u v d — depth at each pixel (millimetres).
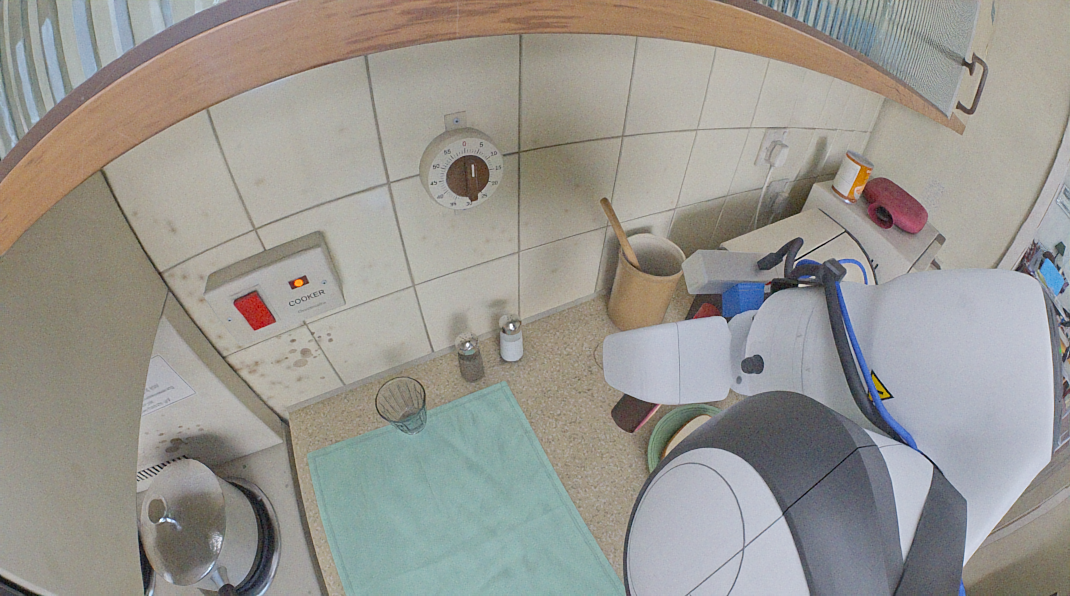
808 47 107
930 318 93
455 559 400
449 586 376
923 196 752
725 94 492
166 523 266
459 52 306
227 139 246
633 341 242
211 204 275
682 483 95
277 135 274
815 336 154
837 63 121
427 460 487
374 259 429
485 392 563
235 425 417
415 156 365
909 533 55
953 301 85
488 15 65
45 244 100
